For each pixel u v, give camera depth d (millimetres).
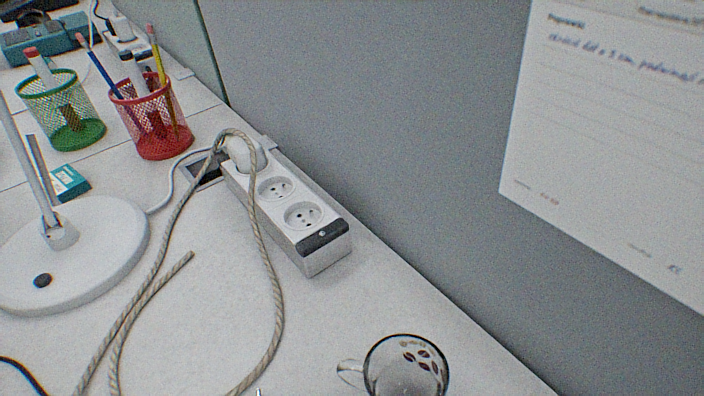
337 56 370
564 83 210
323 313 402
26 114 737
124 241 464
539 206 262
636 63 179
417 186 365
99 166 605
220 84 708
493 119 260
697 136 173
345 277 432
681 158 182
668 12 161
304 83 447
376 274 432
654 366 248
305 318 400
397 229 434
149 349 386
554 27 200
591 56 193
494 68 241
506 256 312
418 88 303
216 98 731
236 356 375
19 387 365
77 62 894
